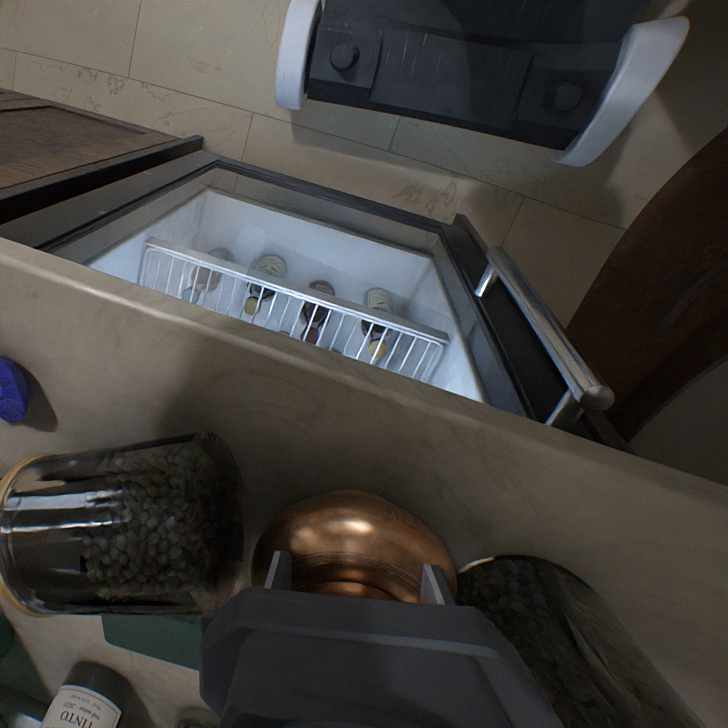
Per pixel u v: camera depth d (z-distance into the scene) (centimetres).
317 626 17.9
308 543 26.4
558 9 75.8
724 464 92.6
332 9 84.0
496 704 14.9
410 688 15.1
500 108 81.2
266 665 16.3
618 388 112.4
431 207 108.5
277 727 14.1
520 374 45.0
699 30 87.4
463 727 14.0
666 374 105.3
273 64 105.5
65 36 114.5
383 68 83.8
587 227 101.0
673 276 100.7
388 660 16.3
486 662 16.3
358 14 82.5
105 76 115.9
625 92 75.5
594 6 75.1
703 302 101.6
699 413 98.0
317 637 17.6
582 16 75.6
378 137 105.8
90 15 111.0
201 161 93.2
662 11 87.0
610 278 103.6
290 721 14.0
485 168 102.3
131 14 108.7
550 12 76.1
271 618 18.5
